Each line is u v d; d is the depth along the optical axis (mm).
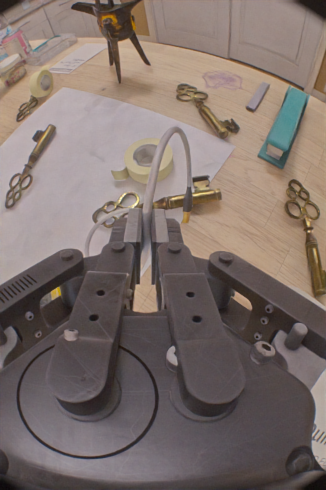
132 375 52
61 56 447
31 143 338
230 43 1560
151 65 376
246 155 287
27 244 279
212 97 329
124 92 352
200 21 1448
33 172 315
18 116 368
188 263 88
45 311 90
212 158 289
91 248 267
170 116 321
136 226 113
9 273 269
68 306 94
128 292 74
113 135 318
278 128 250
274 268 240
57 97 373
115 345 54
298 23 1002
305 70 1357
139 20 1688
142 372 52
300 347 64
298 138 290
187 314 61
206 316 60
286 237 249
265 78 341
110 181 293
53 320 87
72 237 274
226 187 275
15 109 387
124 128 321
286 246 246
